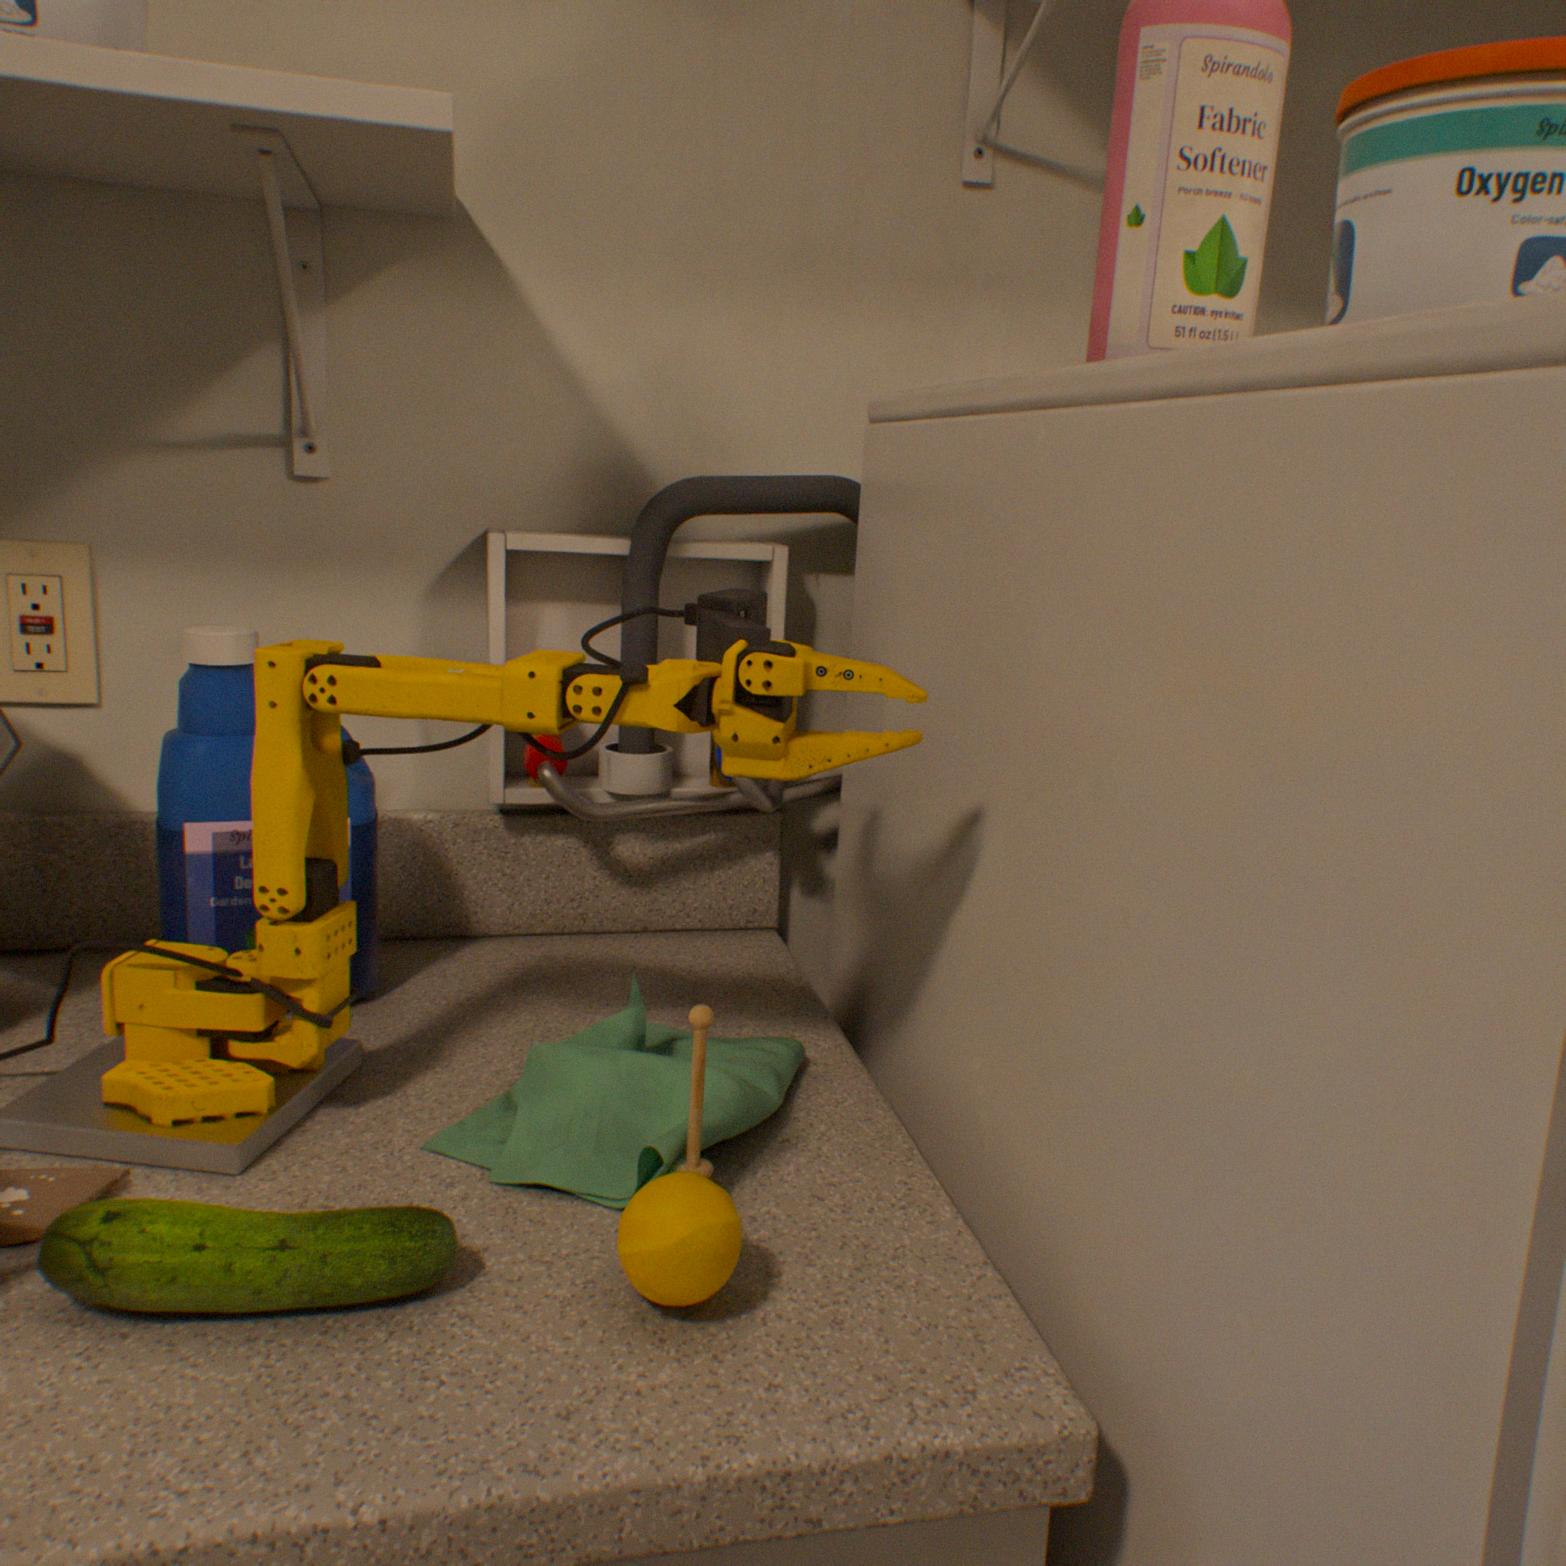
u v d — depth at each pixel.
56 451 0.965
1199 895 0.544
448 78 0.968
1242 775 0.515
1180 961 0.559
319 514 1.010
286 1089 0.781
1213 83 0.747
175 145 0.797
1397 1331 0.434
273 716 0.714
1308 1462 0.479
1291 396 0.488
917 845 0.876
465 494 1.029
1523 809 0.383
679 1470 0.530
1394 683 0.434
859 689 0.682
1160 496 0.576
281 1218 0.610
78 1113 0.744
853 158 1.039
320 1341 0.593
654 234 1.019
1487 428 0.397
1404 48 1.114
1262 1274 0.505
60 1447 0.528
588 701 0.685
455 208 0.952
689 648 1.085
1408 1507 0.431
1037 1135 0.696
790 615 1.103
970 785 0.785
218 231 0.958
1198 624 0.546
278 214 0.810
